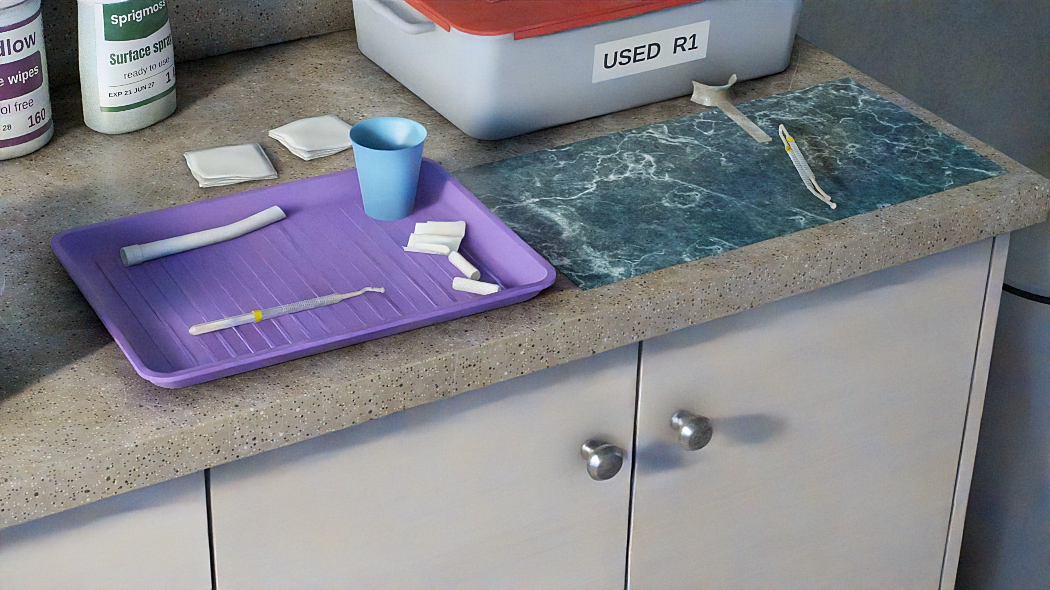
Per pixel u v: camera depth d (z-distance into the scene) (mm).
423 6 1881
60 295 1645
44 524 1509
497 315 1634
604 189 1825
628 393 1760
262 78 2016
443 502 1706
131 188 1808
